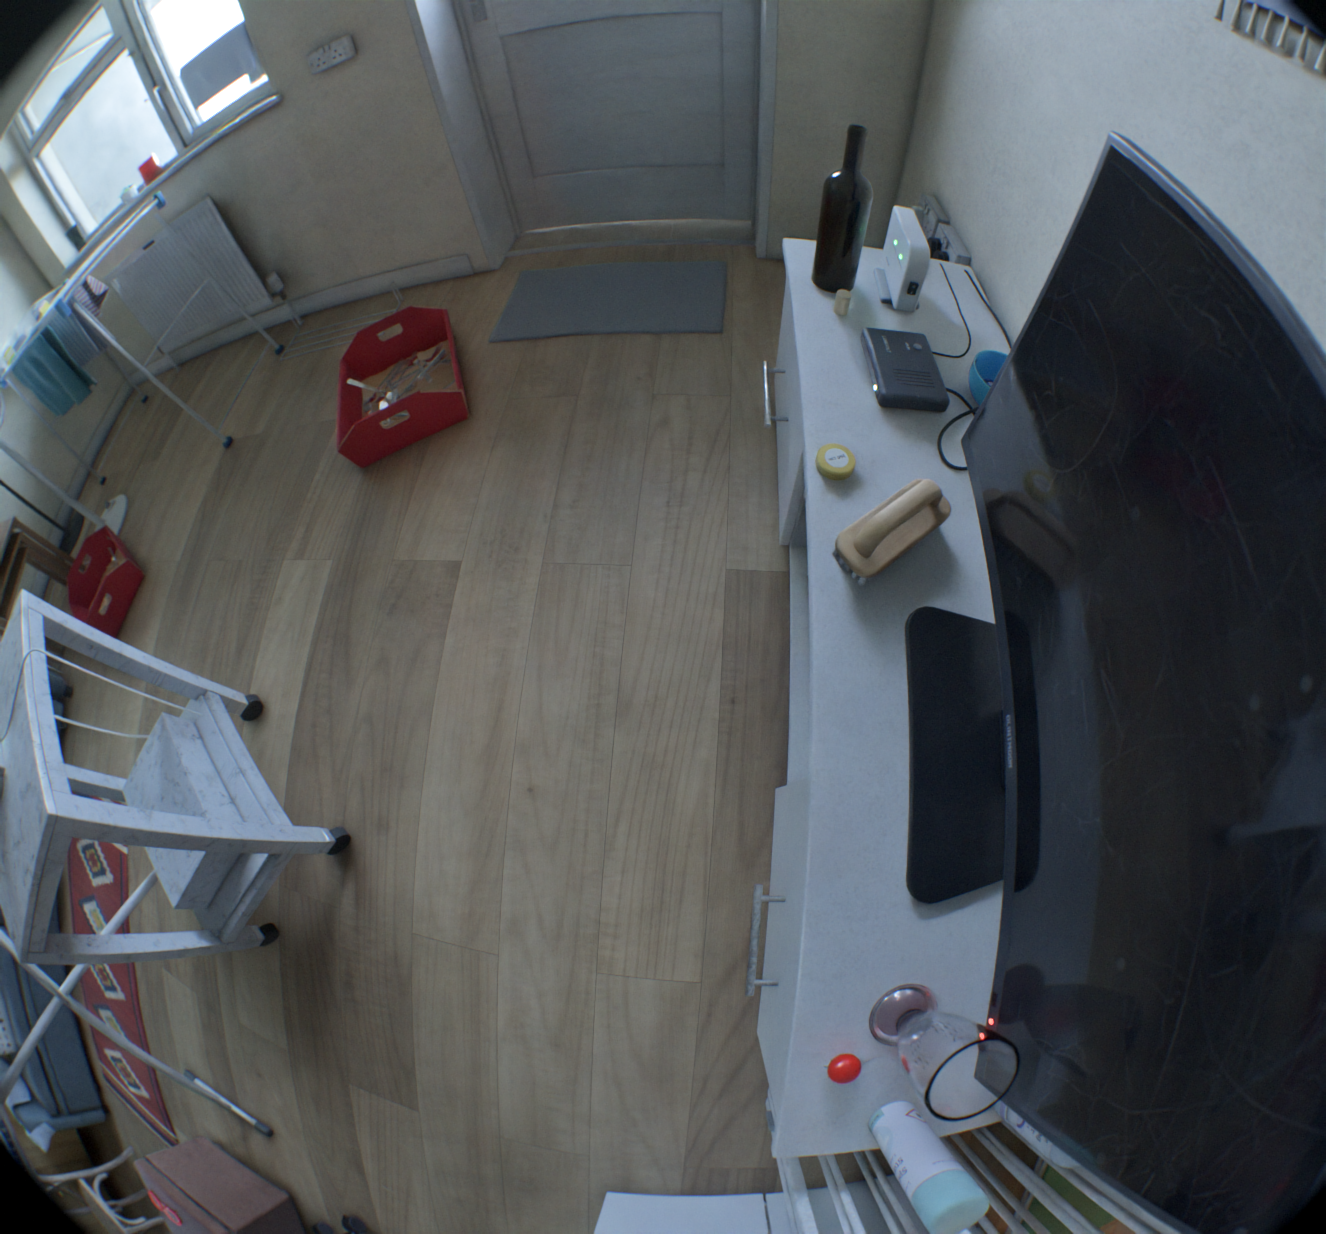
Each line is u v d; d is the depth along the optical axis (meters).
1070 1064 0.217
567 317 1.417
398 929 0.867
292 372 1.476
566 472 1.216
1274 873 0.118
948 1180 0.212
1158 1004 0.165
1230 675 0.184
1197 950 0.154
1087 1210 0.302
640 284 1.459
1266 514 0.155
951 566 0.596
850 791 0.515
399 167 1.103
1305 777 0.115
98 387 1.439
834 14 0.659
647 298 1.430
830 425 0.674
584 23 0.851
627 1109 0.724
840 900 0.475
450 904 0.889
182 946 0.539
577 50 0.948
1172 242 0.176
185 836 0.488
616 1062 0.768
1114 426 0.292
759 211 1.332
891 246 0.725
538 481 1.212
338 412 1.211
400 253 1.440
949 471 0.644
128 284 1.054
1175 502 0.234
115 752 0.997
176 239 0.886
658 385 1.300
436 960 0.845
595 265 1.515
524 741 1.003
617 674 1.043
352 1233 0.435
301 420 1.371
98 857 0.858
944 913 0.460
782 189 1.244
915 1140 0.291
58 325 0.715
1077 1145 0.155
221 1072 0.654
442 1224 0.544
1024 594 0.443
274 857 0.723
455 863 0.919
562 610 1.095
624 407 1.279
